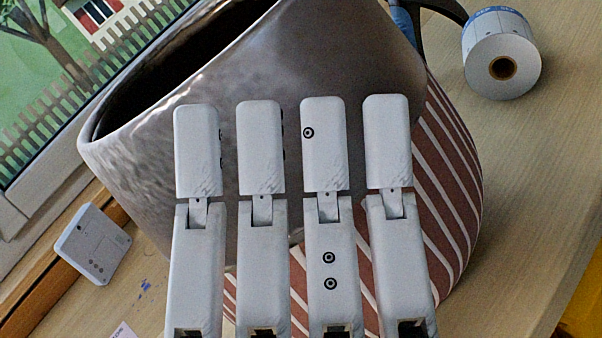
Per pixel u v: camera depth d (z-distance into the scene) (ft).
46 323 2.191
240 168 0.475
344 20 0.660
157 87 1.076
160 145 0.624
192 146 0.472
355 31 0.670
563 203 0.975
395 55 0.728
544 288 0.866
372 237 0.457
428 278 0.424
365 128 0.483
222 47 1.125
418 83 0.757
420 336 0.400
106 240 2.124
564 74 1.257
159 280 1.816
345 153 0.473
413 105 0.729
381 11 0.764
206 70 0.587
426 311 0.403
